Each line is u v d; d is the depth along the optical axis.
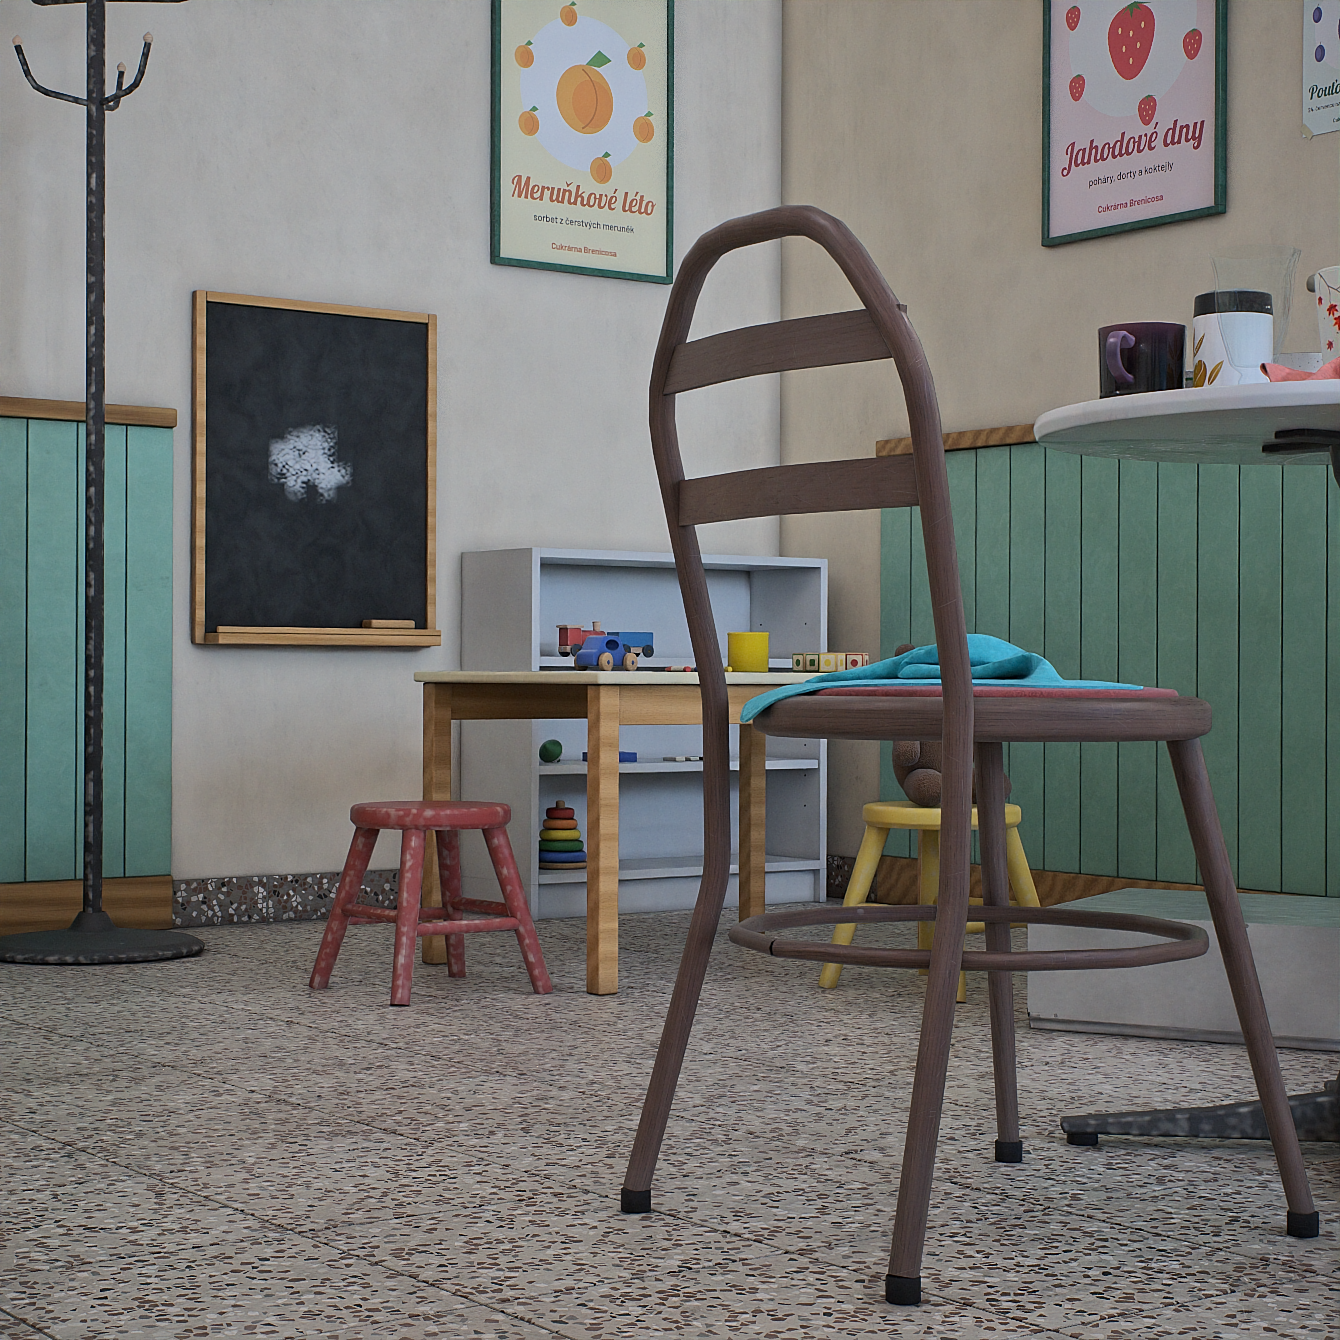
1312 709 4.332
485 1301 1.915
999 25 4.987
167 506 4.663
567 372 5.206
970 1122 2.687
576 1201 2.278
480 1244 2.106
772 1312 1.886
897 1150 2.528
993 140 4.998
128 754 4.616
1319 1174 2.421
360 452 4.902
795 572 5.336
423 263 5.002
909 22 5.202
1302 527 4.352
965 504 5.037
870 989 3.813
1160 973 3.307
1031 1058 3.137
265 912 4.788
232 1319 1.861
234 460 4.742
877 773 5.268
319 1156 2.485
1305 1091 2.903
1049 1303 1.918
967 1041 3.279
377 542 4.924
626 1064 3.073
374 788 4.935
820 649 5.267
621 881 4.989
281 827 4.815
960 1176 2.399
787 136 5.524
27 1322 1.855
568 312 5.207
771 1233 2.151
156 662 4.649
